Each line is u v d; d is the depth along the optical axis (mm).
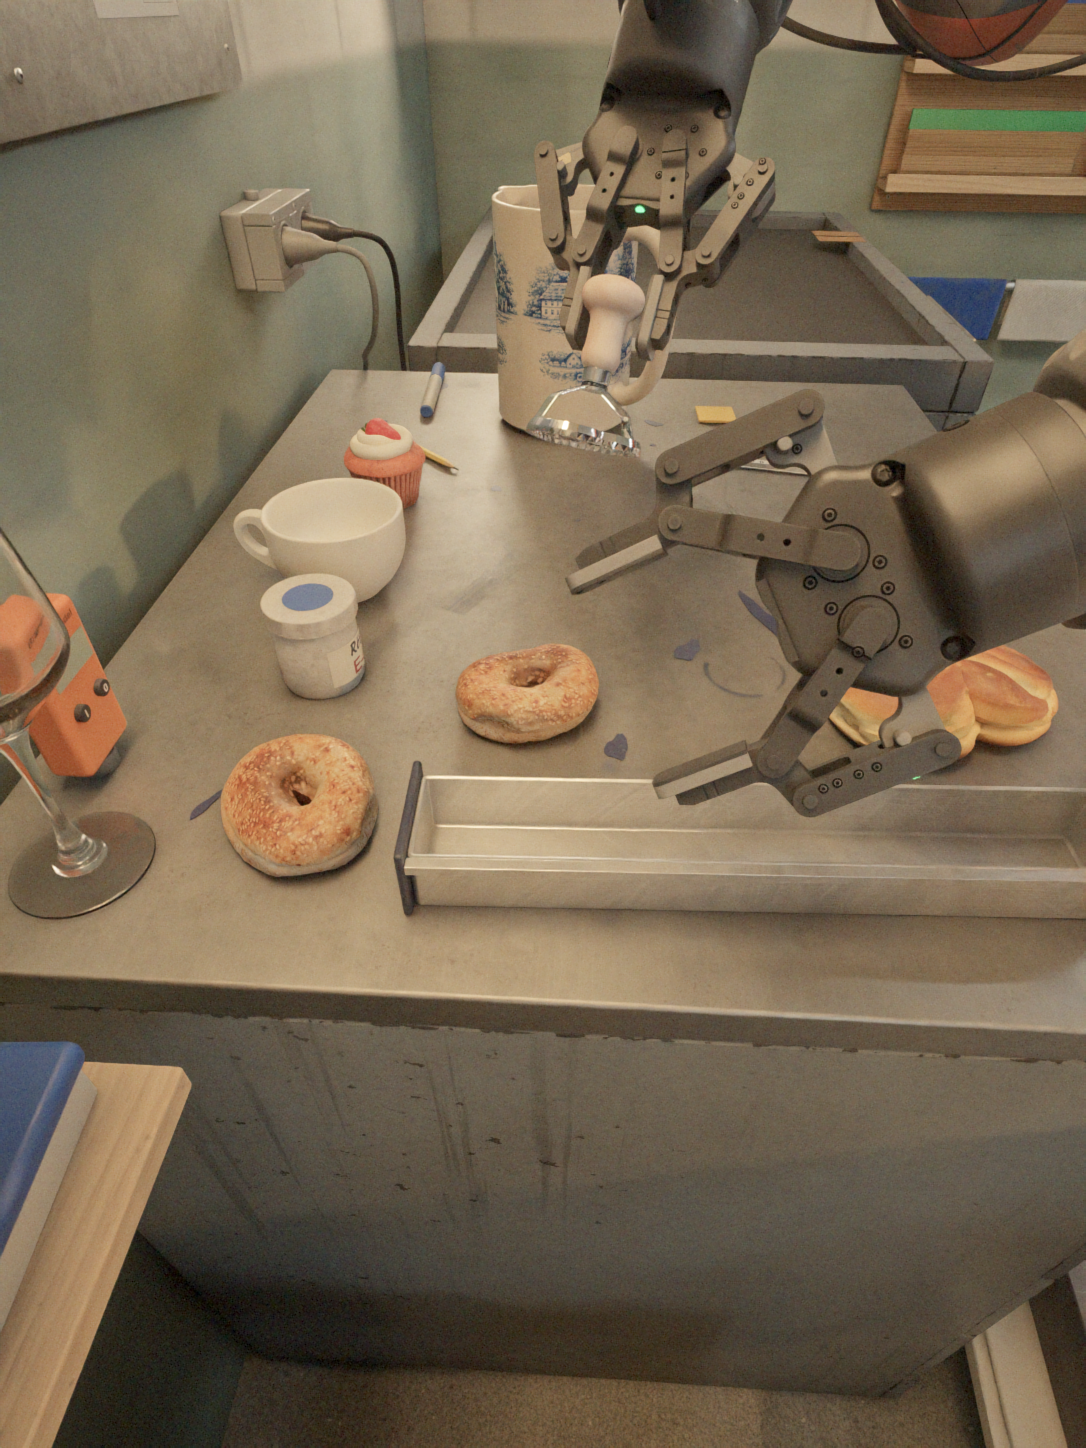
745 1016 402
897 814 473
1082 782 521
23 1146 296
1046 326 1937
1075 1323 799
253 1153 553
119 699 573
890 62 1688
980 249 1901
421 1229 639
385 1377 1008
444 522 771
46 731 471
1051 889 426
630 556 294
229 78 801
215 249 819
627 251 811
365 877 460
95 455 636
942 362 1077
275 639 551
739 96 426
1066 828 478
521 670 556
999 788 458
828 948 428
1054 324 1932
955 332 1163
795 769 297
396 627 642
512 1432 970
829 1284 677
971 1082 434
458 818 482
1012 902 434
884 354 1088
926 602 275
